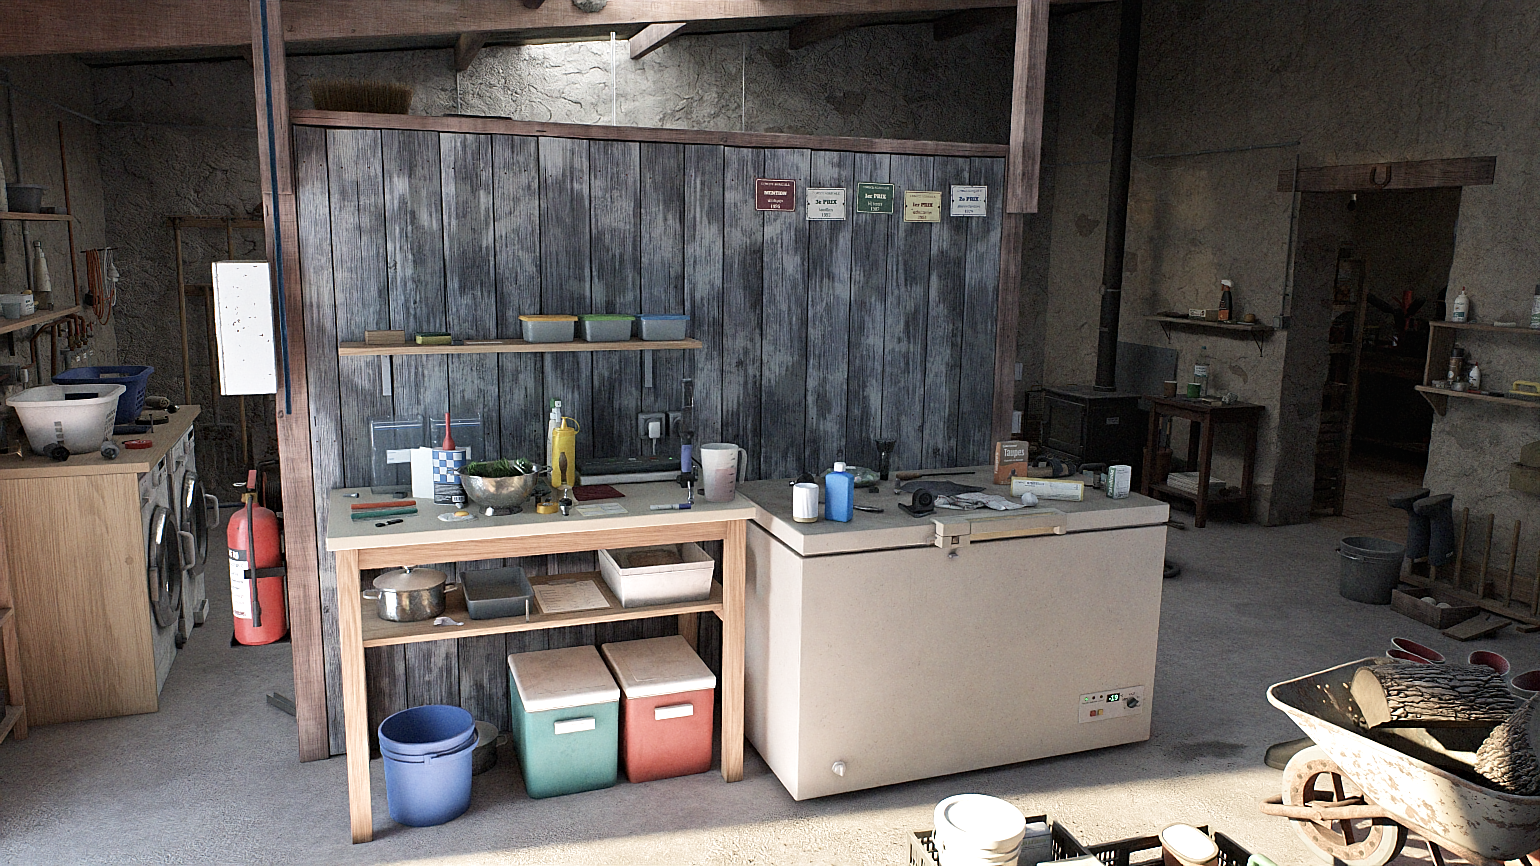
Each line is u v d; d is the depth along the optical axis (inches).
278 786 133.92
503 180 136.21
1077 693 141.91
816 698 128.47
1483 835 98.77
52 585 146.58
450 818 126.53
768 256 149.93
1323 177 243.94
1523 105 202.24
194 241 259.43
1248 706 161.80
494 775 137.53
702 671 138.33
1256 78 261.11
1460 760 116.08
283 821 126.03
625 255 143.14
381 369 135.05
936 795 134.39
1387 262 371.79
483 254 136.86
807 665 127.28
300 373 131.76
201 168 257.76
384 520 121.02
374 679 141.35
